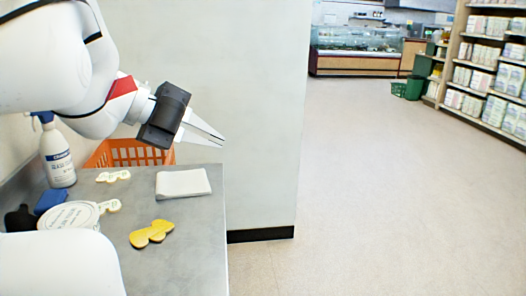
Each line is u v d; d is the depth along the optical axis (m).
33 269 0.245
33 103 0.237
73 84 0.245
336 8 9.842
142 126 0.527
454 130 4.284
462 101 4.758
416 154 3.426
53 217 0.566
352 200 2.501
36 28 0.224
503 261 1.837
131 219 0.763
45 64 0.223
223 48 1.465
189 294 0.561
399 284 1.689
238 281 1.688
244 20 1.427
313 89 6.429
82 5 0.267
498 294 1.589
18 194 0.783
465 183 2.820
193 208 0.820
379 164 3.151
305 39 1.511
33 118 0.775
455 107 4.830
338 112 4.884
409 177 2.905
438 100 5.196
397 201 2.505
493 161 3.318
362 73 7.787
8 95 0.223
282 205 1.921
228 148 1.692
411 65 7.914
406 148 3.581
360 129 4.153
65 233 0.275
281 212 1.943
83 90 0.264
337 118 4.582
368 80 7.678
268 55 1.515
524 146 3.611
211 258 0.652
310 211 2.337
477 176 2.961
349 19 9.967
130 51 1.397
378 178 2.868
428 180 2.859
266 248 1.944
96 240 0.282
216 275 0.608
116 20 1.329
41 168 0.912
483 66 4.232
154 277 0.594
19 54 0.215
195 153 1.672
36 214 0.728
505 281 1.677
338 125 4.278
